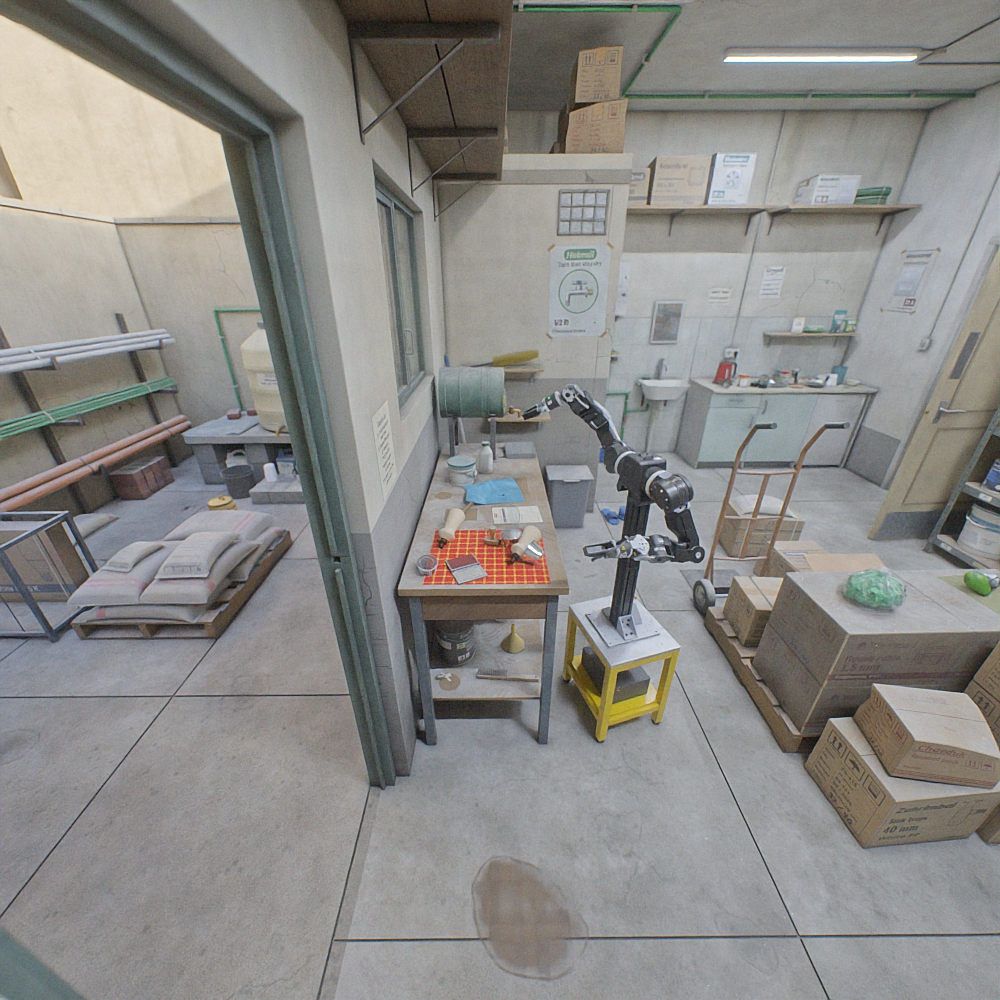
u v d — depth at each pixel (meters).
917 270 3.770
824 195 3.679
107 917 1.339
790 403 4.228
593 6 2.237
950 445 2.950
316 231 0.876
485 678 1.842
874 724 1.510
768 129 3.709
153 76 0.554
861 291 4.286
